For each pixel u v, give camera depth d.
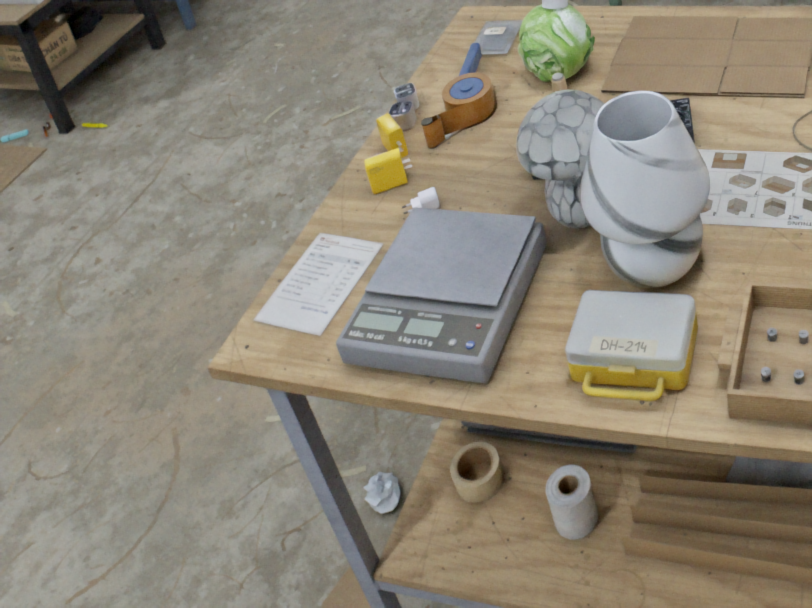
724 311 1.425
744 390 1.241
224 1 4.547
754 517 1.765
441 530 1.813
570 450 1.946
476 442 1.927
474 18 2.292
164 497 2.187
